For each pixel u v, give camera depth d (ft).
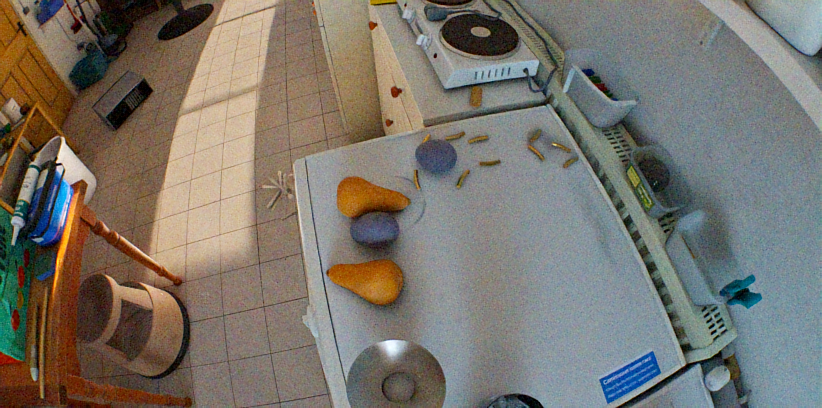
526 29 2.615
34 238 1.911
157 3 9.379
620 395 1.451
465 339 1.634
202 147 5.916
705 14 1.189
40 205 1.954
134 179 5.615
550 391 1.492
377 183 2.070
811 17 0.306
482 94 2.430
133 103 6.562
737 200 1.351
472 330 1.655
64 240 2.243
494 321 1.674
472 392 1.508
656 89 1.744
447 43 2.383
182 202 5.320
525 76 2.466
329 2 3.485
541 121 2.314
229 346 4.189
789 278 1.052
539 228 1.917
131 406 3.605
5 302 1.518
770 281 1.178
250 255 4.849
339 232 1.918
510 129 2.273
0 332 1.402
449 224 1.935
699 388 1.411
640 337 1.591
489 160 2.146
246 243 4.944
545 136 2.247
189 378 3.924
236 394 3.874
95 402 3.526
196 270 4.719
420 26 2.639
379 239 1.725
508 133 2.255
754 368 1.271
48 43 5.694
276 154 5.755
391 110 3.929
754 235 1.266
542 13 2.632
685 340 1.539
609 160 1.957
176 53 7.758
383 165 2.133
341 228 1.929
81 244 2.584
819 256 0.865
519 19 2.685
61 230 2.251
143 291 3.679
